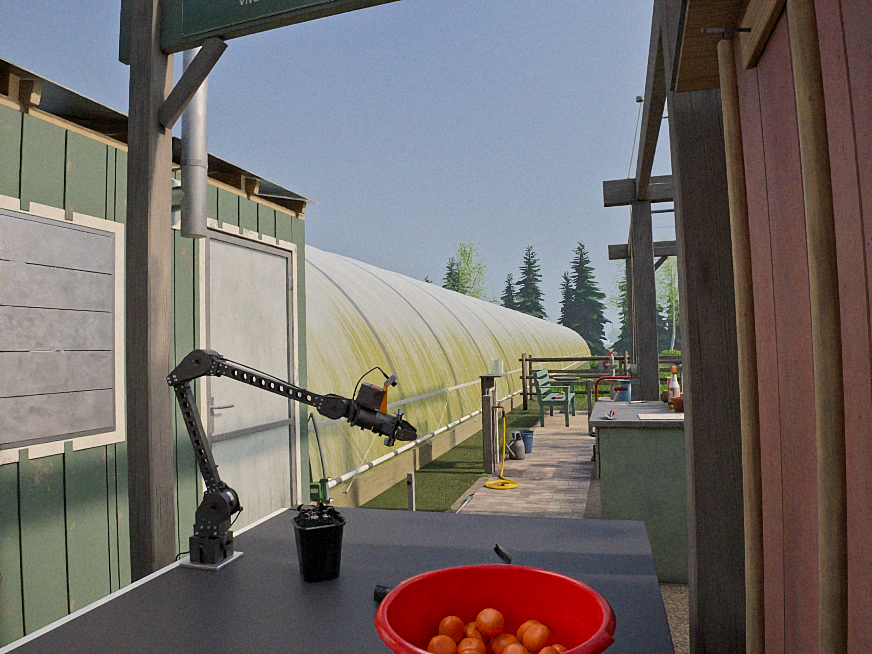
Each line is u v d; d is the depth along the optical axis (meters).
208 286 3.215
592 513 4.521
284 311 3.998
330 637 1.136
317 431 4.284
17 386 2.108
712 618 1.364
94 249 2.472
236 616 1.233
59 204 2.326
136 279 1.769
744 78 1.093
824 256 0.543
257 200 3.704
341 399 1.552
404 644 0.834
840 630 0.525
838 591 0.527
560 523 1.843
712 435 1.383
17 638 2.047
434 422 7.182
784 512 0.951
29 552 2.112
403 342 7.100
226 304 3.395
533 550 1.605
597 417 3.405
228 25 1.738
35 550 2.149
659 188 4.371
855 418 0.649
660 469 3.164
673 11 1.444
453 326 9.961
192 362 1.557
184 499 2.954
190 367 1.560
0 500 2.031
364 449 5.194
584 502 4.835
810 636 0.814
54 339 2.269
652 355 4.343
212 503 1.537
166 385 1.806
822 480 0.541
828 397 0.538
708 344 1.393
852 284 0.644
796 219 0.836
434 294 11.362
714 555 1.369
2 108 2.091
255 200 3.683
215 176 3.618
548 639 0.987
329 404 1.551
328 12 1.658
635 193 4.422
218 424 3.277
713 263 1.397
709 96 1.412
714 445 1.380
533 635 0.994
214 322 3.284
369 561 1.557
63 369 2.302
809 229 0.554
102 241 2.515
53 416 2.247
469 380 9.217
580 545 1.631
